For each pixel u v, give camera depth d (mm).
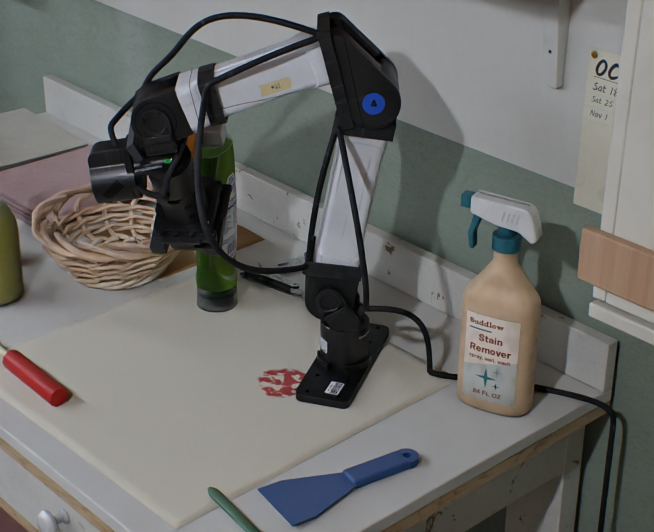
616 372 1720
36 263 2005
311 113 2020
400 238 1953
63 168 2260
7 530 2223
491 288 1596
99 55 2416
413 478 1541
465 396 1670
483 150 1777
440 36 1775
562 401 1689
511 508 1868
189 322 1852
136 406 1665
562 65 1631
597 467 1795
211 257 1824
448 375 1722
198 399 1681
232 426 1628
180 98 1557
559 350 1742
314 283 1665
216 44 2146
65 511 1631
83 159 2295
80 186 2037
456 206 1847
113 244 1866
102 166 1612
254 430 1621
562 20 1600
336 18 1568
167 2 2212
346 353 1712
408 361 1767
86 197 2037
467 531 2039
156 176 1603
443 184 1853
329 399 1664
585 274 1321
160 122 1564
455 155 1819
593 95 1614
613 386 1731
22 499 1720
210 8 2130
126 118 2357
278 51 1513
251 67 1526
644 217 1262
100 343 1799
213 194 1705
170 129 1566
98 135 2444
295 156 2080
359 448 1592
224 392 1696
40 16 2527
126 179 1609
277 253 2045
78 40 2453
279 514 1479
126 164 1603
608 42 1577
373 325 1829
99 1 2362
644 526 1764
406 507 1499
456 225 1858
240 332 1830
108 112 2395
